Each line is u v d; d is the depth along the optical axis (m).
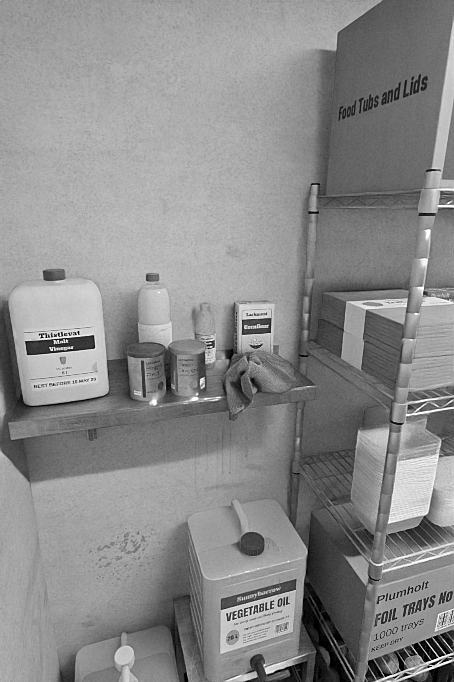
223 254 1.099
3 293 0.971
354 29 0.899
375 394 1.391
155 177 0.995
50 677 1.184
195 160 1.010
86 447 1.143
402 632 1.130
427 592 1.112
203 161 1.017
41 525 1.172
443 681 1.330
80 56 0.882
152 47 0.916
